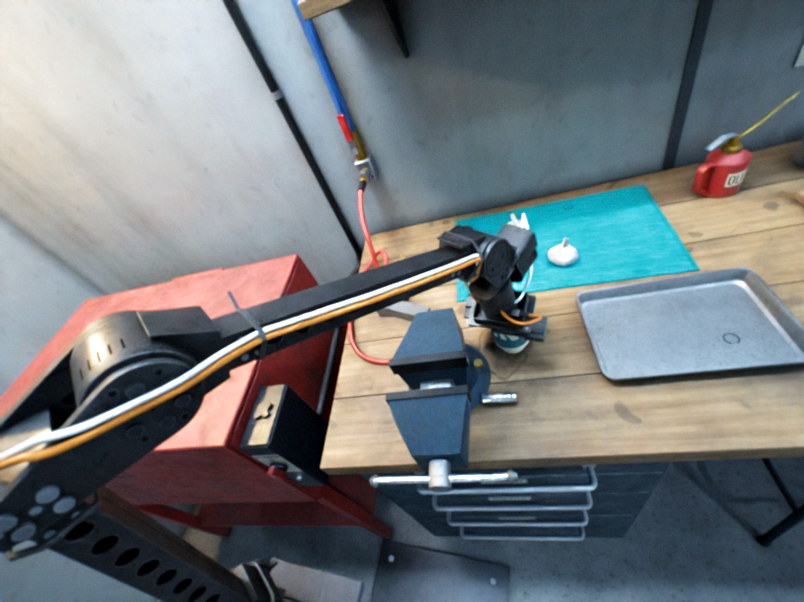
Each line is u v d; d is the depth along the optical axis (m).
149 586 0.308
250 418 0.717
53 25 0.789
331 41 0.782
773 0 0.693
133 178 1.059
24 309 1.210
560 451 0.576
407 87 0.840
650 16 0.721
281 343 0.310
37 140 0.989
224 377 0.284
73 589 1.212
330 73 0.801
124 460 0.230
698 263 0.726
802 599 0.973
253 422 0.708
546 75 0.806
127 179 1.063
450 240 0.457
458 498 0.867
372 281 0.367
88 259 1.319
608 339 0.675
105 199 1.120
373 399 0.743
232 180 1.046
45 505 0.209
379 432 0.690
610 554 1.148
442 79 0.824
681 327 0.649
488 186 1.014
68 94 0.894
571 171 0.968
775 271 0.667
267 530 1.519
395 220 1.117
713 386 0.572
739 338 0.603
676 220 0.817
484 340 0.757
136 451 0.233
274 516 1.353
